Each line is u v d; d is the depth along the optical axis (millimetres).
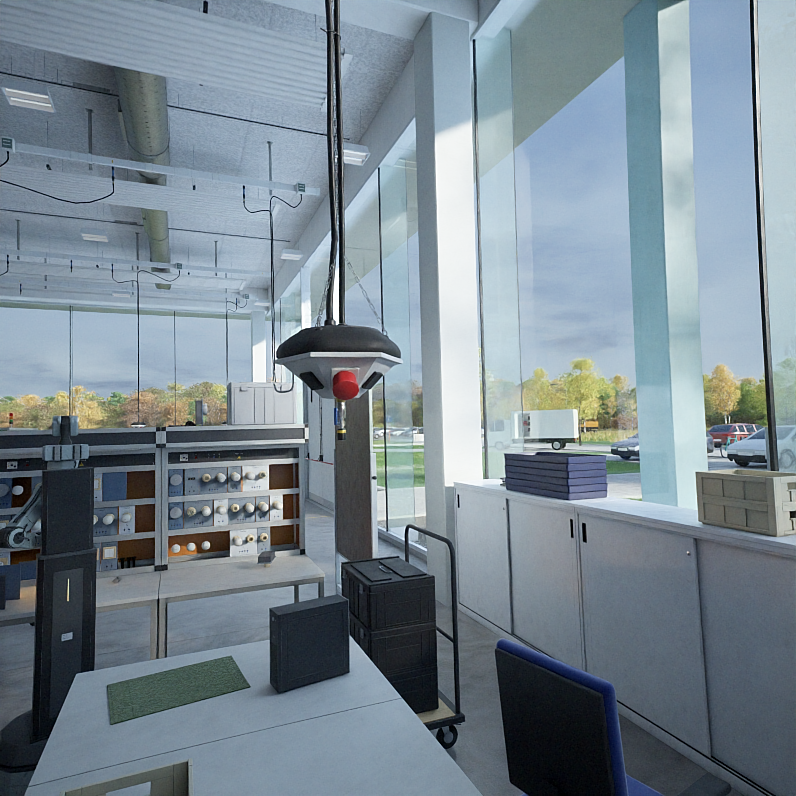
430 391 5635
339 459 4882
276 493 4318
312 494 13373
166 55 6001
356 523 4420
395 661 2965
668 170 5561
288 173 10729
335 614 2220
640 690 3201
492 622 4677
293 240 13386
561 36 6264
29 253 12860
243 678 2220
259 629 4846
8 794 2668
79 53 5957
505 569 4484
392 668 2956
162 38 5711
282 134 9328
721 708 2766
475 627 4759
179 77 6320
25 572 3777
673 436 5399
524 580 4283
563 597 3854
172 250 15124
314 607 2176
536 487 4162
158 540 3997
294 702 2024
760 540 2529
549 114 7790
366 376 1447
